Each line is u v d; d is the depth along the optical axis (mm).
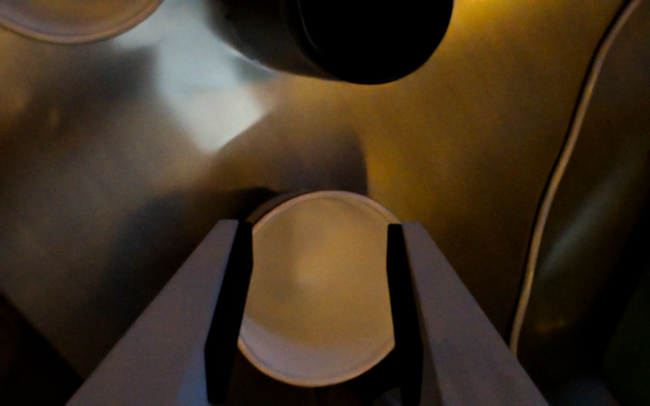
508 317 451
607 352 456
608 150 446
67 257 368
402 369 86
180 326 81
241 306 100
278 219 385
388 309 363
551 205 443
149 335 79
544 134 431
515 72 417
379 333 360
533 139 430
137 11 293
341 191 328
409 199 415
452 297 88
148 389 70
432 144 412
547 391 472
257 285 387
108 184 366
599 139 443
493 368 74
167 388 70
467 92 411
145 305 385
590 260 460
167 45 360
